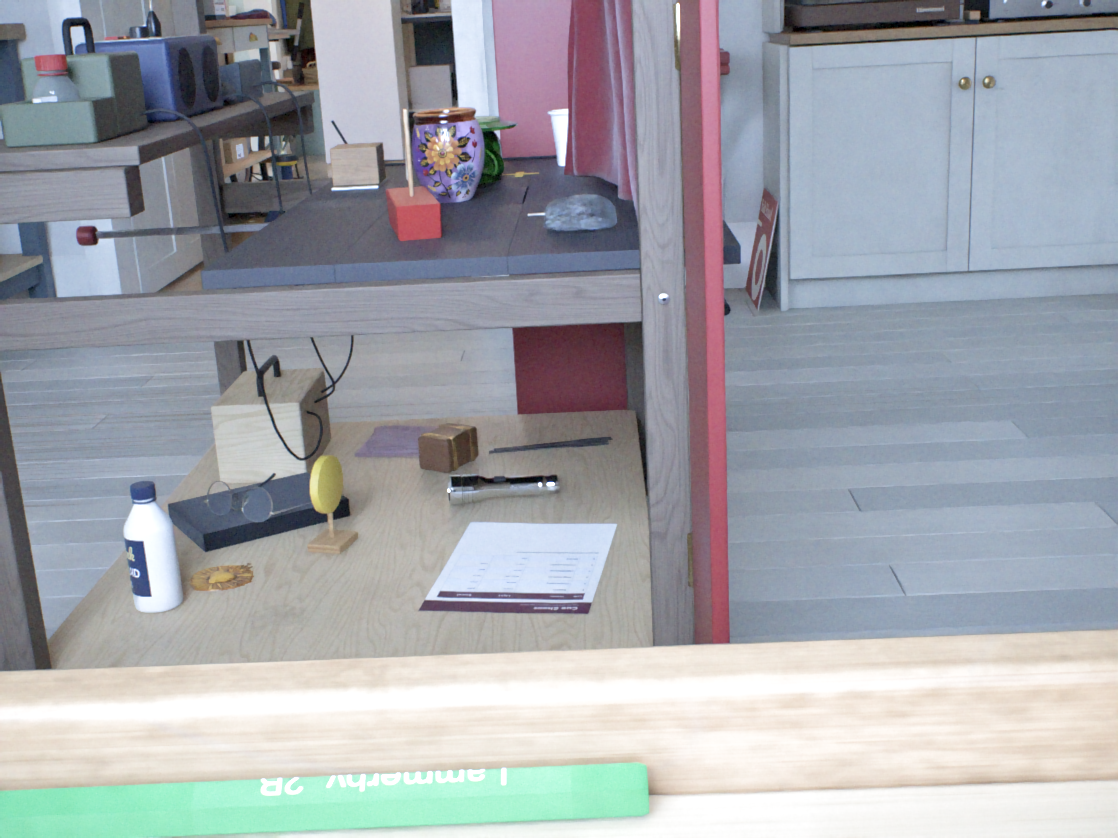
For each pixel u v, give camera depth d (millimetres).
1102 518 2304
